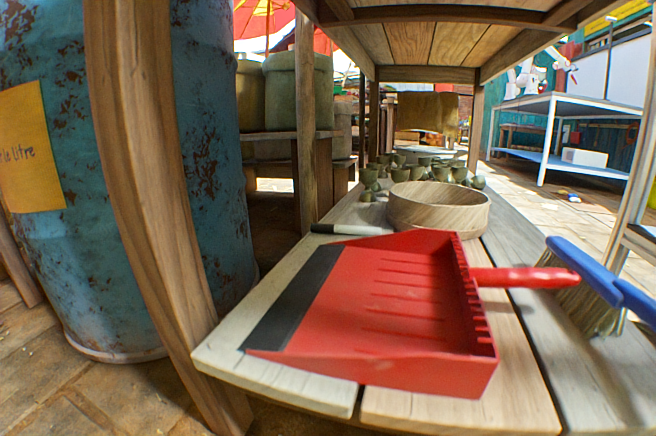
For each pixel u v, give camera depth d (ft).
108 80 0.453
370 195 2.199
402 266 1.189
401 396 0.592
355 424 0.709
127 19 0.412
